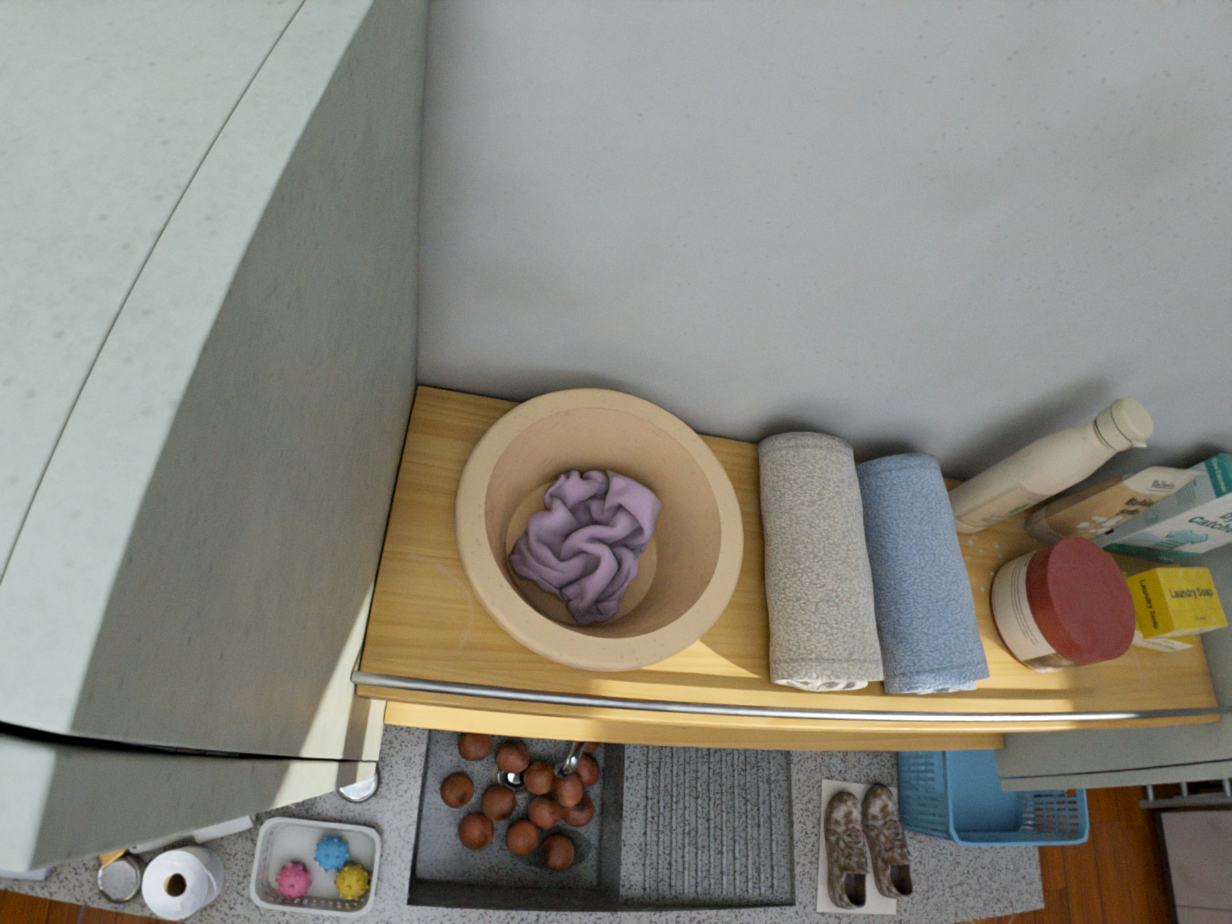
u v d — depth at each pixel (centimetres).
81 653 8.3
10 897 143.2
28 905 143.8
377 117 20.7
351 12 16.3
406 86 24.3
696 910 115.8
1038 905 131.1
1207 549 60.5
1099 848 235.4
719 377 49.1
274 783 21.4
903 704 49.2
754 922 116.8
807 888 122.2
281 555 18.5
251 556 15.7
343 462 26.1
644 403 46.5
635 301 41.9
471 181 33.7
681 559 46.4
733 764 134.1
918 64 26.4
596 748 143.3
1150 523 57.0
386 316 30.8
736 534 43.6
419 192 33.7
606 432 47.2
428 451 48.6
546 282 40.6
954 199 32.8
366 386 28.7
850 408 52.1
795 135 30.2
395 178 26.2
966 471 61.2
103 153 12.2
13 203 11.1
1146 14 22.7
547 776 135.7
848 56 26.4
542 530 46.0
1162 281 36.4
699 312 42.5
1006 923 212.3
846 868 119.6
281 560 18.6
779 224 35.4
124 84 13.2
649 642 38.6
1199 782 263.4
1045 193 31.8
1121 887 229.3
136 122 12.8
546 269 39.6
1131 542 60.5
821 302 41.0
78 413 9.8
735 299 41.2
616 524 45.9
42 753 7.7
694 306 42.0
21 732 9.5
